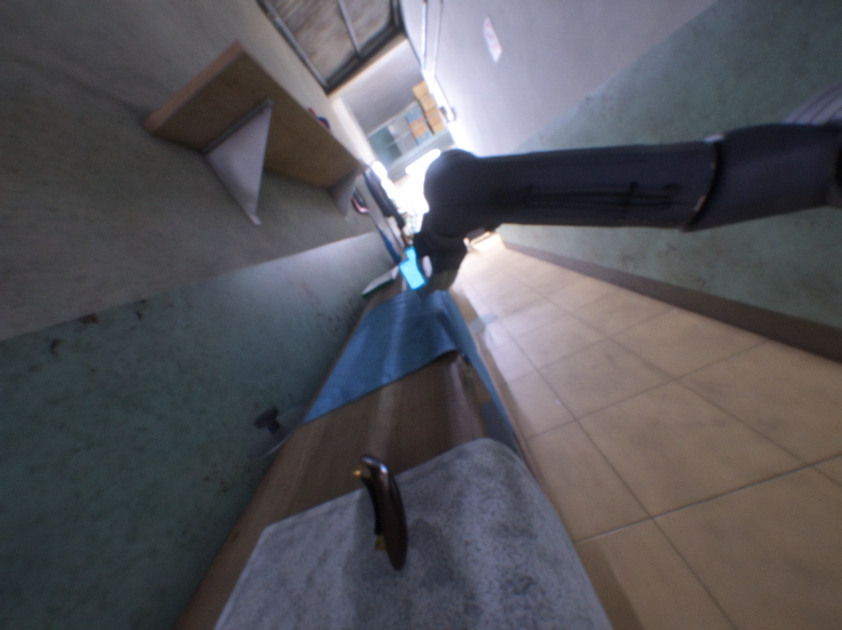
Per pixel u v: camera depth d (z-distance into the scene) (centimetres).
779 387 85.1
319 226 91.7
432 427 24.1
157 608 19.8
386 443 25.6
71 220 27.0
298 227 75.9
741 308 103.7
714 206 23.4
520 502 15.6
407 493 19.0
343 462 26.5
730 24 67.3
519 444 71.1
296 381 45.3
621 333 140.9
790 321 89.3
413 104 1040.8
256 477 31.4
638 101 100.9
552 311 193.5
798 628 50.6
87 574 17.8
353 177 122.9
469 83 233.1
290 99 53.3
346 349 60.4
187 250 38.1
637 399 106.6
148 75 48.6
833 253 70.8
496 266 356.2
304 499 24.8
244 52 38.4
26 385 19.4
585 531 80.6
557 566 13.1
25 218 23.8
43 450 18.7
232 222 50.4
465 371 29.3
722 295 108.7
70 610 16.6
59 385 20.9
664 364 113.2
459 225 34.4
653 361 117.2
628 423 100.7
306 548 19.4
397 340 48.1
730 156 22.2
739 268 96.8
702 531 68.2
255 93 46.7
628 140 113.7
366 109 881.5
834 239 69.3
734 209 23.2
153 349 28.2
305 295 61.5
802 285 81.1
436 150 948.2
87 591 17.5
